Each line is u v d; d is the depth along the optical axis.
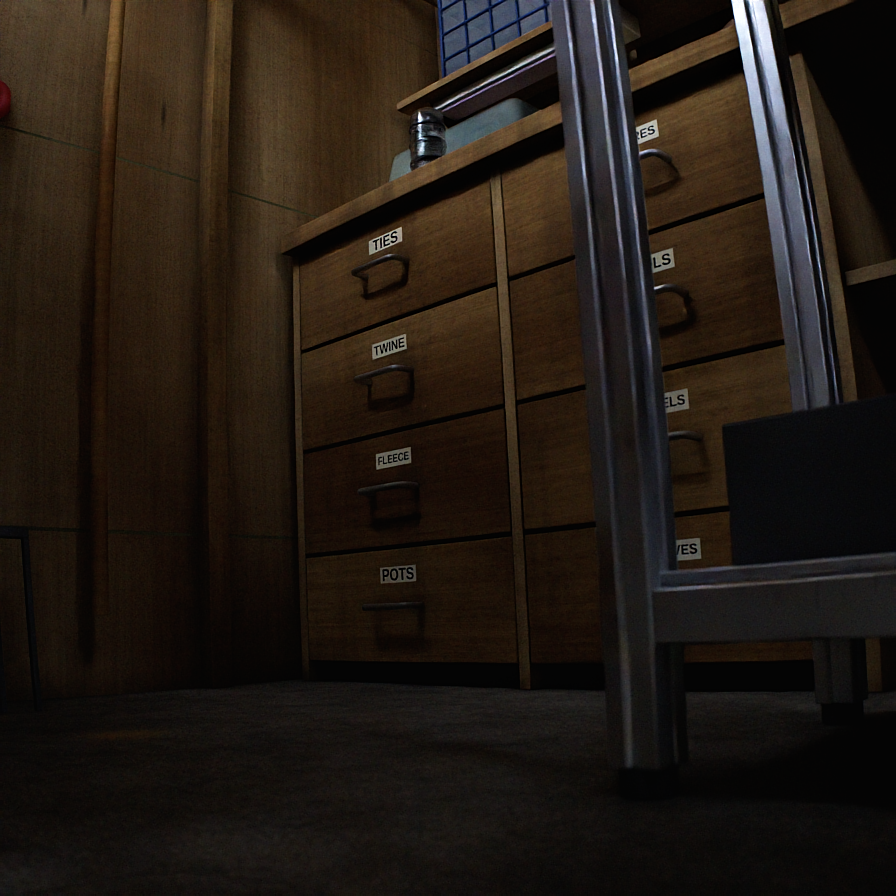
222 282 1.817
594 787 0.651
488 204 1.563
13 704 1.394
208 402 1.759
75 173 1.657
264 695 1.520
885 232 1.309
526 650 1.437
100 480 1.481
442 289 1.625
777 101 0.924
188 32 1.876
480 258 1.567
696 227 1.279
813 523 0.598
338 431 1.795
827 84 1.230
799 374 0.894
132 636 1.624
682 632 0.585
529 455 1.463
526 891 0.416
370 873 0.459
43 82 1.626
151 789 0.699
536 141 1.484
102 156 1.571
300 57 2.094
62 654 1.526
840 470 0.587
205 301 1.794
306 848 0.514
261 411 1.892
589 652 1.355
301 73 2.090
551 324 1.451
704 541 1.238
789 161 0.912
